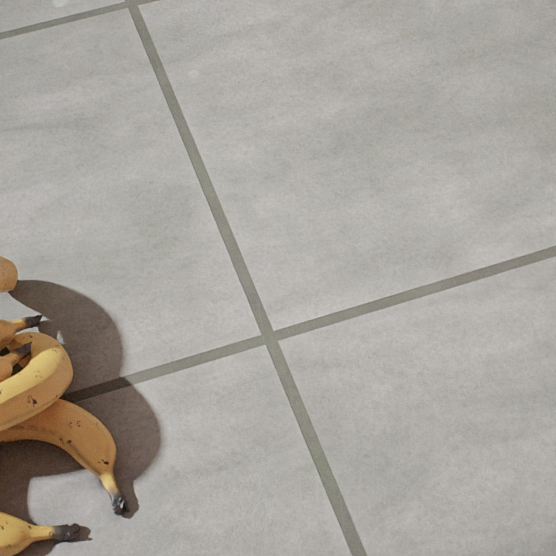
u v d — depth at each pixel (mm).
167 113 1179
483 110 1169
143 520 921
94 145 1156
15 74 1218
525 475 934
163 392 989
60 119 1178
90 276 1062
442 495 926
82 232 1092
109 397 987
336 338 1015
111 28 1255
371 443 955
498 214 1091
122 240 1085
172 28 1252
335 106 1178
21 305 1045
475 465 941
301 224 1090
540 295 1036
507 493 926
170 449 957
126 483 940
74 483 941
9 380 904
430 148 1141
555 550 897
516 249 1066
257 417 972
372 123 1163
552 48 1218
